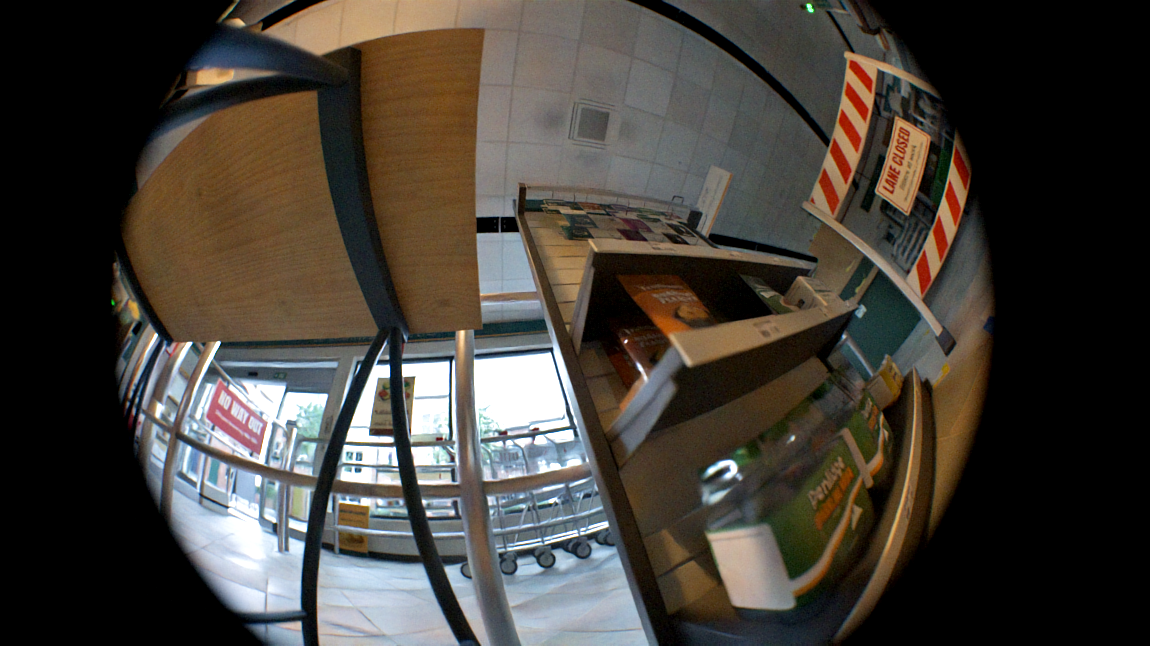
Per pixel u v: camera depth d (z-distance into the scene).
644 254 0.413
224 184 0.153
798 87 1.807
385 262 0.373
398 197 0.317
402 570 1.007
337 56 0.127
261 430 0.818
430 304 0.469
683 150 2.611
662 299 0.344
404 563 1.283
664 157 2.653
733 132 2.460
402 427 0.301
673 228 0.887
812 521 0.089
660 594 0.181
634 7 1.299
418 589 0.640
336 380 2.649
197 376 0.248
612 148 2.465
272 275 0.306
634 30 1.511
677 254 0.419
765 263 0.508
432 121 0.259
